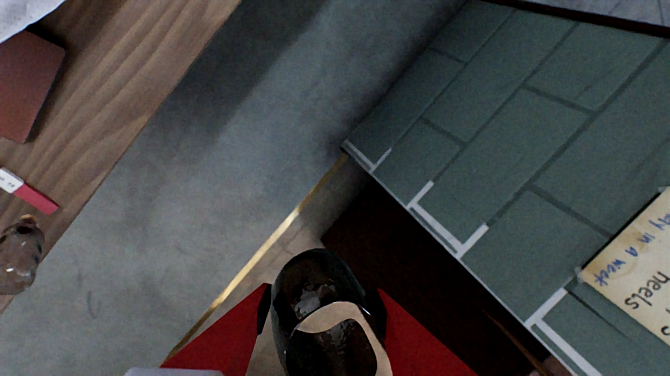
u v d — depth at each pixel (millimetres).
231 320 150
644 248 752
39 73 373
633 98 898
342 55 1343
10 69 362
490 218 993
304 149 1469
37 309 1355
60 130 420
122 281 1436
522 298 860
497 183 1024
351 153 1465
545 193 932
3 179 416
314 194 1594
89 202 1244
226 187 1416
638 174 823
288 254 1703
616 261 771
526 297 856
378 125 1434
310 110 1398
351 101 1448
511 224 950
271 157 1429
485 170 1064
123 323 1531
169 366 114
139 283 1470
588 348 747
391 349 156
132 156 1227
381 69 1432
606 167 869
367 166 1376
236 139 1339
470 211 1037
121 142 452
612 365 713
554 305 815
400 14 1354
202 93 1218
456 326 1176
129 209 1309
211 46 1161
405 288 1346
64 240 1273
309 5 1216
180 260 1492
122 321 1525
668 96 852
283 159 1454
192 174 1338
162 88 441
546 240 881
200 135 1281
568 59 1052
